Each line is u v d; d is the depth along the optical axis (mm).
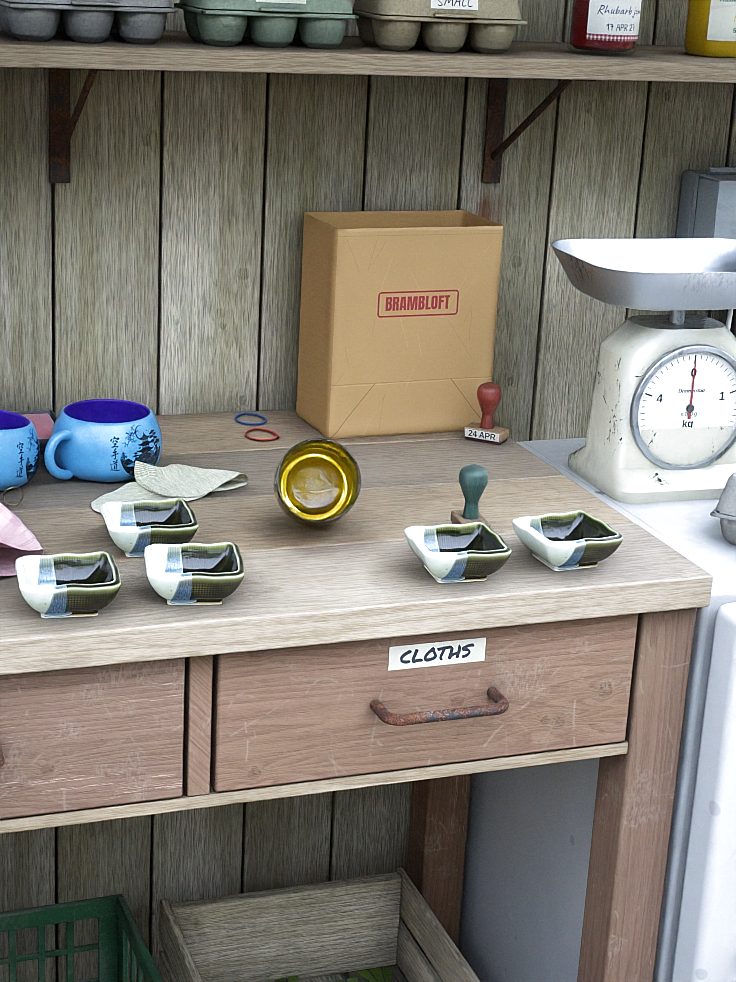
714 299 1789
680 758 1668
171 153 1882
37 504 1651
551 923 1963
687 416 1859
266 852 2198
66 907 1920
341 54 1655
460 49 1790
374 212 1959
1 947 2108
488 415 1920
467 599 1479
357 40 1842
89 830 2101
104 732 1418
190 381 1970
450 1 1709
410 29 1707
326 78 1916
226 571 1461
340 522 1646
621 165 2074
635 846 1647
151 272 1915
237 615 1414
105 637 1373
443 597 1476
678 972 1697
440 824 2114
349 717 1495
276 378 2005
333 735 1495
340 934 2084
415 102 1961
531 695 1553
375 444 1898
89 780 1427
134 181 1877
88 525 1602
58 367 1911
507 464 1852
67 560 1436
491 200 2030
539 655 1543
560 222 2070
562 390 2141
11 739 1391
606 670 1574
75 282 1889
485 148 2001
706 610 1613
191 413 1982
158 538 1515
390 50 1720
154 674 1418
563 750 1587
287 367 2006
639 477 1851
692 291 1773
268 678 1456
